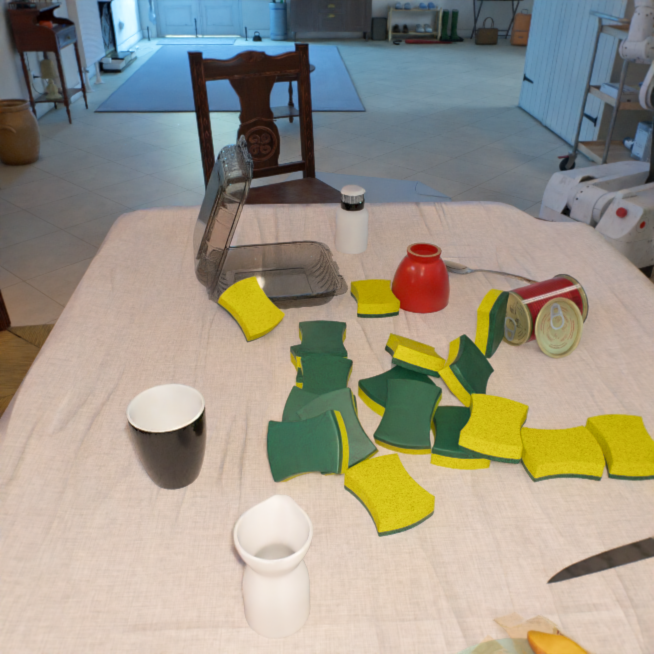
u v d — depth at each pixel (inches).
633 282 44.91
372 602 24.42
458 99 232.66
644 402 34.78
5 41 183.32
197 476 29.57
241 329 39.78
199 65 87.27
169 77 261.50
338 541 26.85
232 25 358.83
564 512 28.28
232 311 39.52
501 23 362.86
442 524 27.66
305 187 96.65
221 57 303.01
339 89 243.76
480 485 29.62
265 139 95.84
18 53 191.98
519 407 31.13
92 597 24.44
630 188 108.52
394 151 177.42
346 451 28.55
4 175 157.73
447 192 149.99
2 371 57.11
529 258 50.04
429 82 258.24
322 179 156.39
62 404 33.39
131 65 284.86
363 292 43.00
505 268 48.64
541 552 26.45
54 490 28.62
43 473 29.31
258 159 96.61
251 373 36.92
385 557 26.18
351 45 339.06
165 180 155.55
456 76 269.31
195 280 46.56
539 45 203.91
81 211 138.17
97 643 22.90
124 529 27.25
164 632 23.30
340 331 36.89
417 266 41.94
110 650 22.70
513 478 30.01
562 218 113.26
